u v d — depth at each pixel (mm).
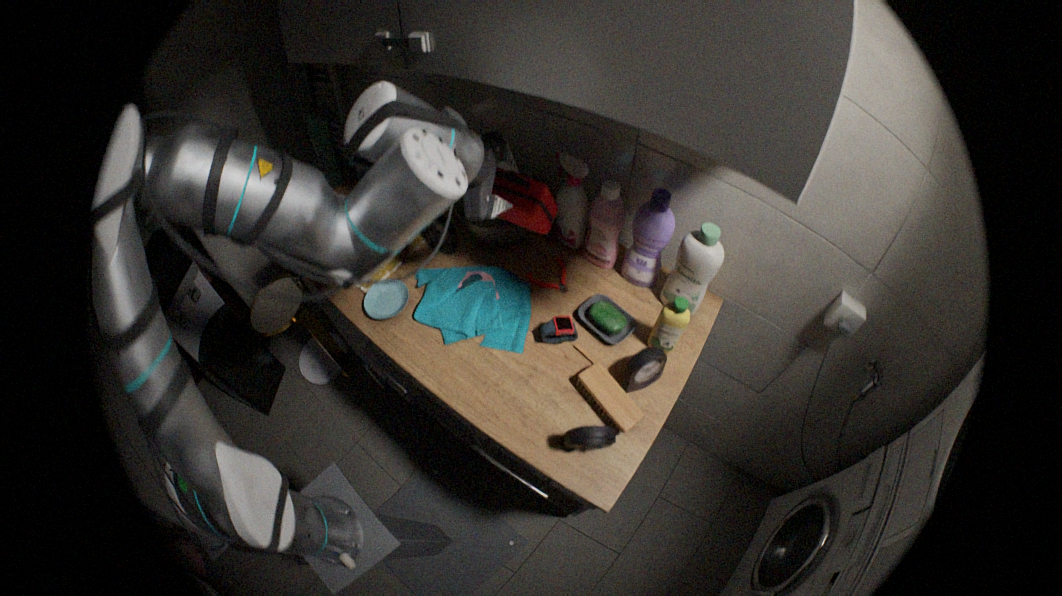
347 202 404
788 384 925
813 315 733
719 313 943
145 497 410
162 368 181
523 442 697
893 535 322
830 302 676
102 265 98
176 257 879
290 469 1394
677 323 709
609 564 1215
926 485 295
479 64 456
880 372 598
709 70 294
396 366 945
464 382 772
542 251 987
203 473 203
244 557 1005
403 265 963
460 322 846
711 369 1117
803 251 659
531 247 995
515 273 944
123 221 125
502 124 957
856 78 345
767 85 265
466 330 827
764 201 655
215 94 1013
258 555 1048
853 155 450
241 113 1226
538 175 1018
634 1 282
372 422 1585
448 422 1487
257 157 283
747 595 842
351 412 1607
